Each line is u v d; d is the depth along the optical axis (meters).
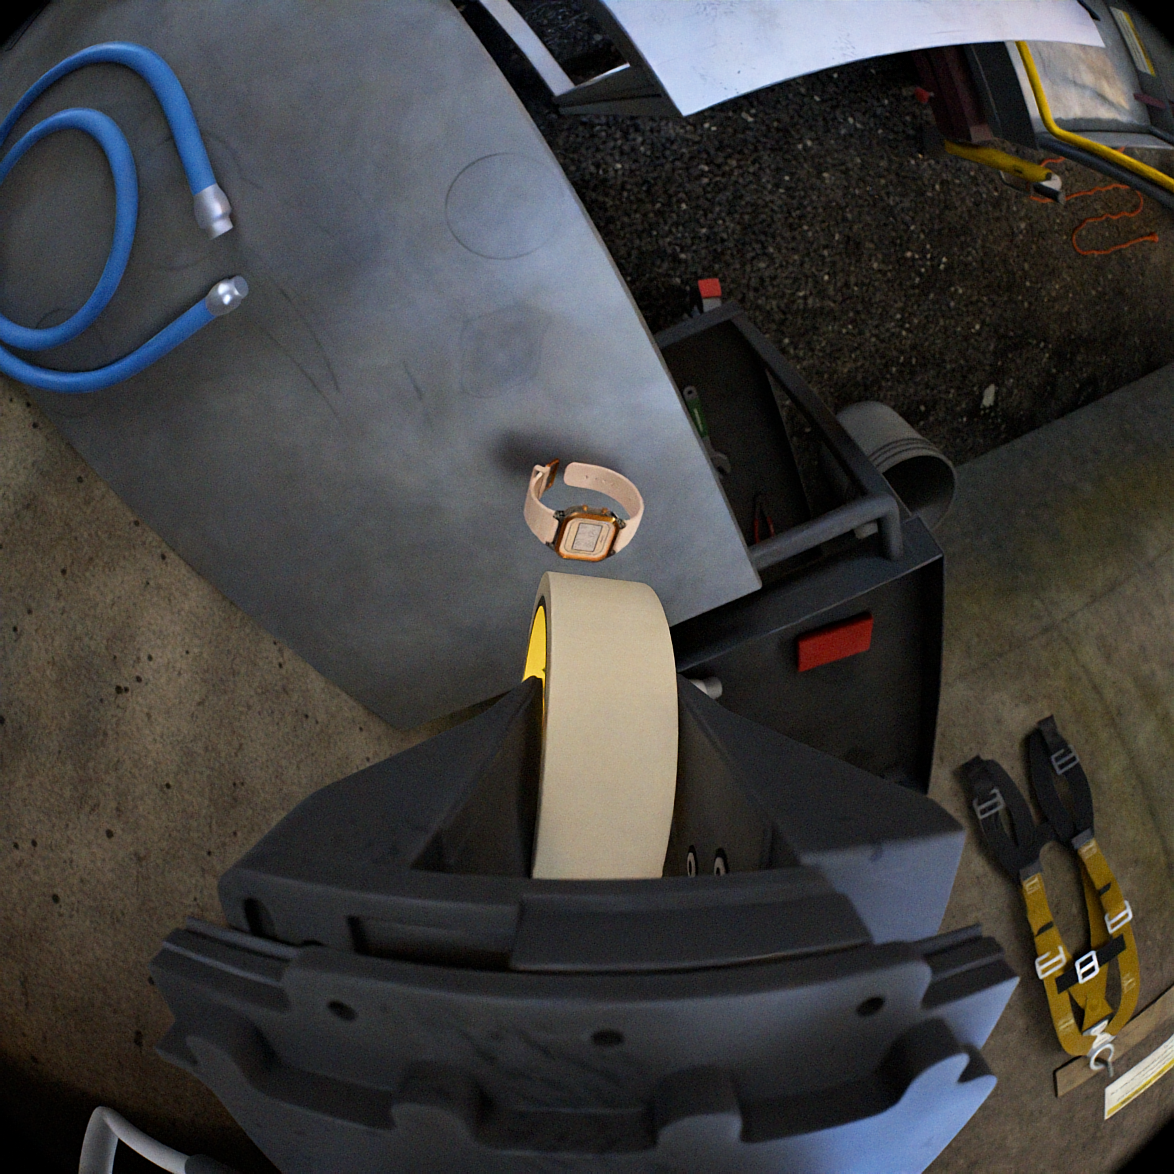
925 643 0.719
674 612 0.502
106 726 0.278
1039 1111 0.461
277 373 0.311
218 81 0.173
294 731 0.449
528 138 0.240
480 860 0.071
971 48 0.504
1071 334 1.223
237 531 0.386
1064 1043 0.511
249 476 0.357
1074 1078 0.458
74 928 0.185
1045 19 0.139
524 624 0.491
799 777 0.070
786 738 0.084
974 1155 0.472
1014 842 0.915
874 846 0.051
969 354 1.285
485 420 0.357
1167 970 0.476
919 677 0.805
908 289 1.157
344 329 0.301
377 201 0.252
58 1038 0.122
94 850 0.229
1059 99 0.521
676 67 0.229
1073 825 0.823
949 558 1.397
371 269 0.279
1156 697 0.867
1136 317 1.149
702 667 0.701
